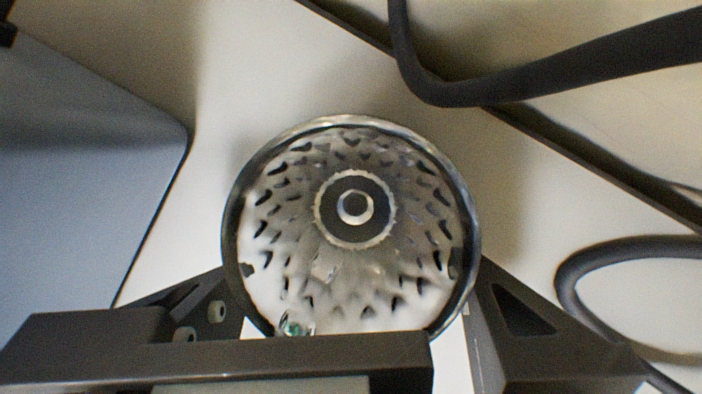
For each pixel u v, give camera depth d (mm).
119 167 124
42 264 113
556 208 171
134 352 70
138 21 166
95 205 122
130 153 126
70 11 167
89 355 70
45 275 117
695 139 150
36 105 92
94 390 68
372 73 166
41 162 92
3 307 106
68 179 104
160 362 68
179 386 66
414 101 167
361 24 247
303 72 167
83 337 74
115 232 144
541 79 78
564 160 168
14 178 87
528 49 154
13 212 92
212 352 69
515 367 86
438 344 183
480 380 106
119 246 153
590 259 167
